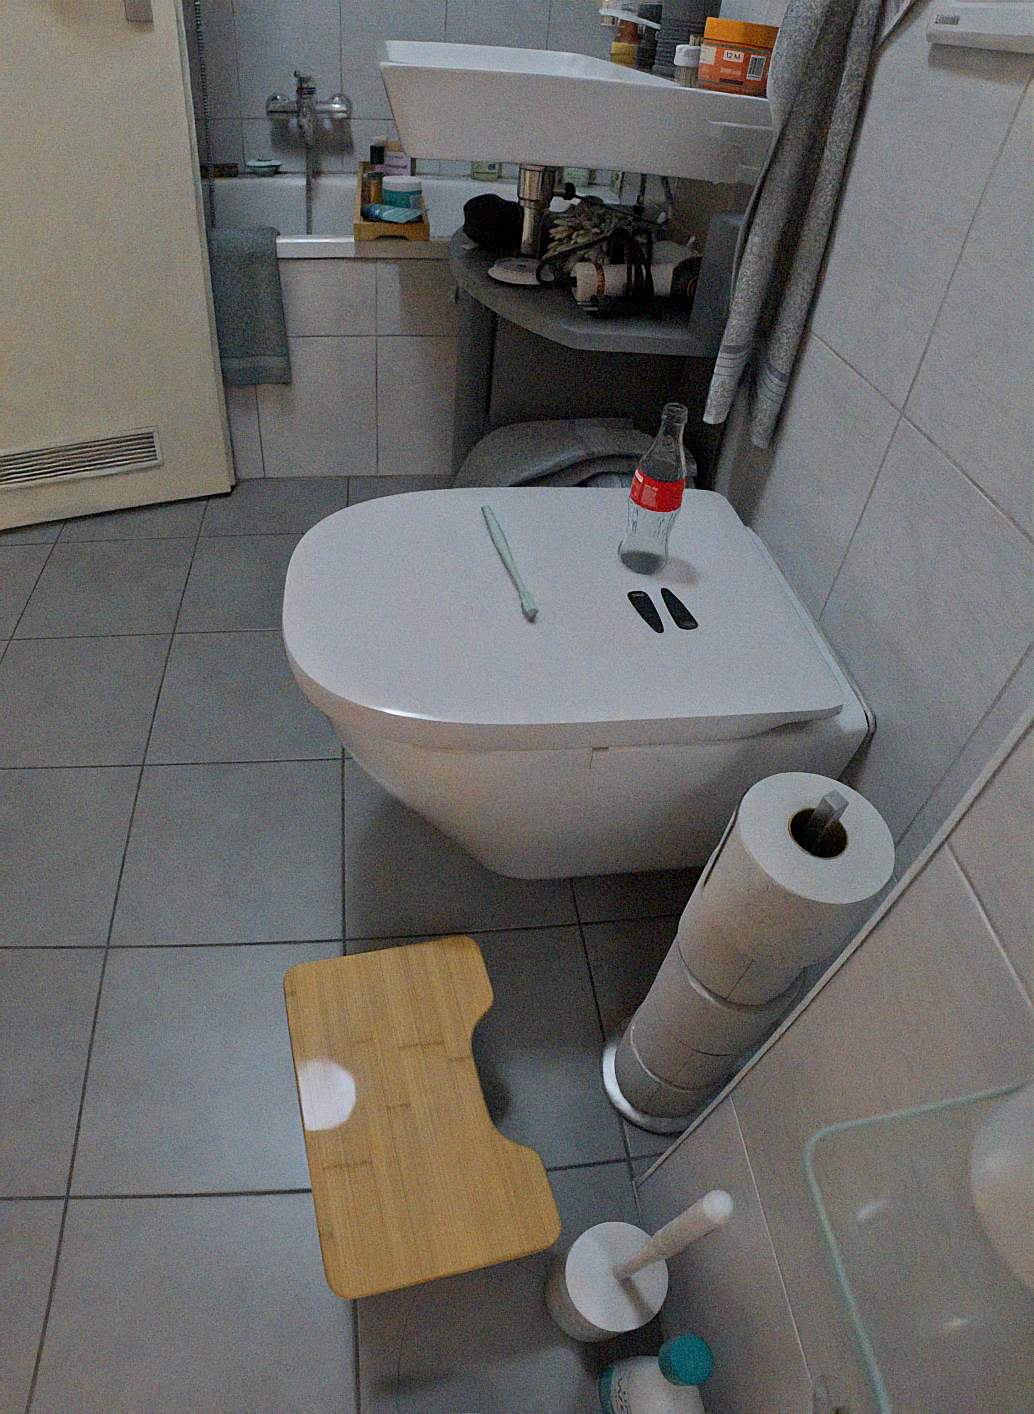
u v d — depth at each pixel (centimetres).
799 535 88.5
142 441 154.7
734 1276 54.9
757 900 54.0
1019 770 29.2
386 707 66.4
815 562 85.3
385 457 177.2
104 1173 76.6
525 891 107.0
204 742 121.3
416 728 66.5
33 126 111.3
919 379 65.2
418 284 151.0
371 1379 65.8
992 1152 20.8
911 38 60.3
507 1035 92.4
